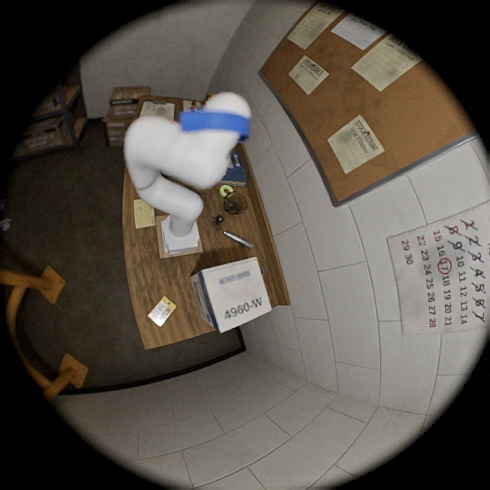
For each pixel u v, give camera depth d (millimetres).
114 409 478
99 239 1001
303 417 436
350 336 477
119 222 1117
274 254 754
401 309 325
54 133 606
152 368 948
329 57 302
